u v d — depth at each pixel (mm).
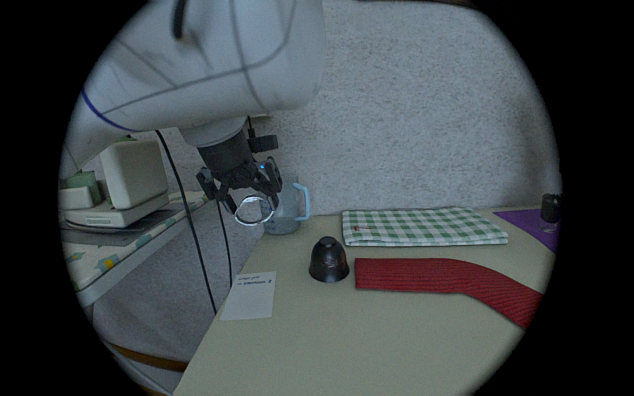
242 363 217
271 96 99
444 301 277
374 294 305
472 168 544
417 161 550
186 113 118
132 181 284
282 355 226
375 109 520
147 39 70
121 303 794
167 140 576
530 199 554
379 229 455
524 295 246
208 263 689
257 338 248
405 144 539
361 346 230
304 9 97
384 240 419
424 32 458
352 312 278
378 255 398
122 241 260
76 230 302
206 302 743
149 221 325
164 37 72
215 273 699
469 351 203
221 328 263
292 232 512
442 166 549
